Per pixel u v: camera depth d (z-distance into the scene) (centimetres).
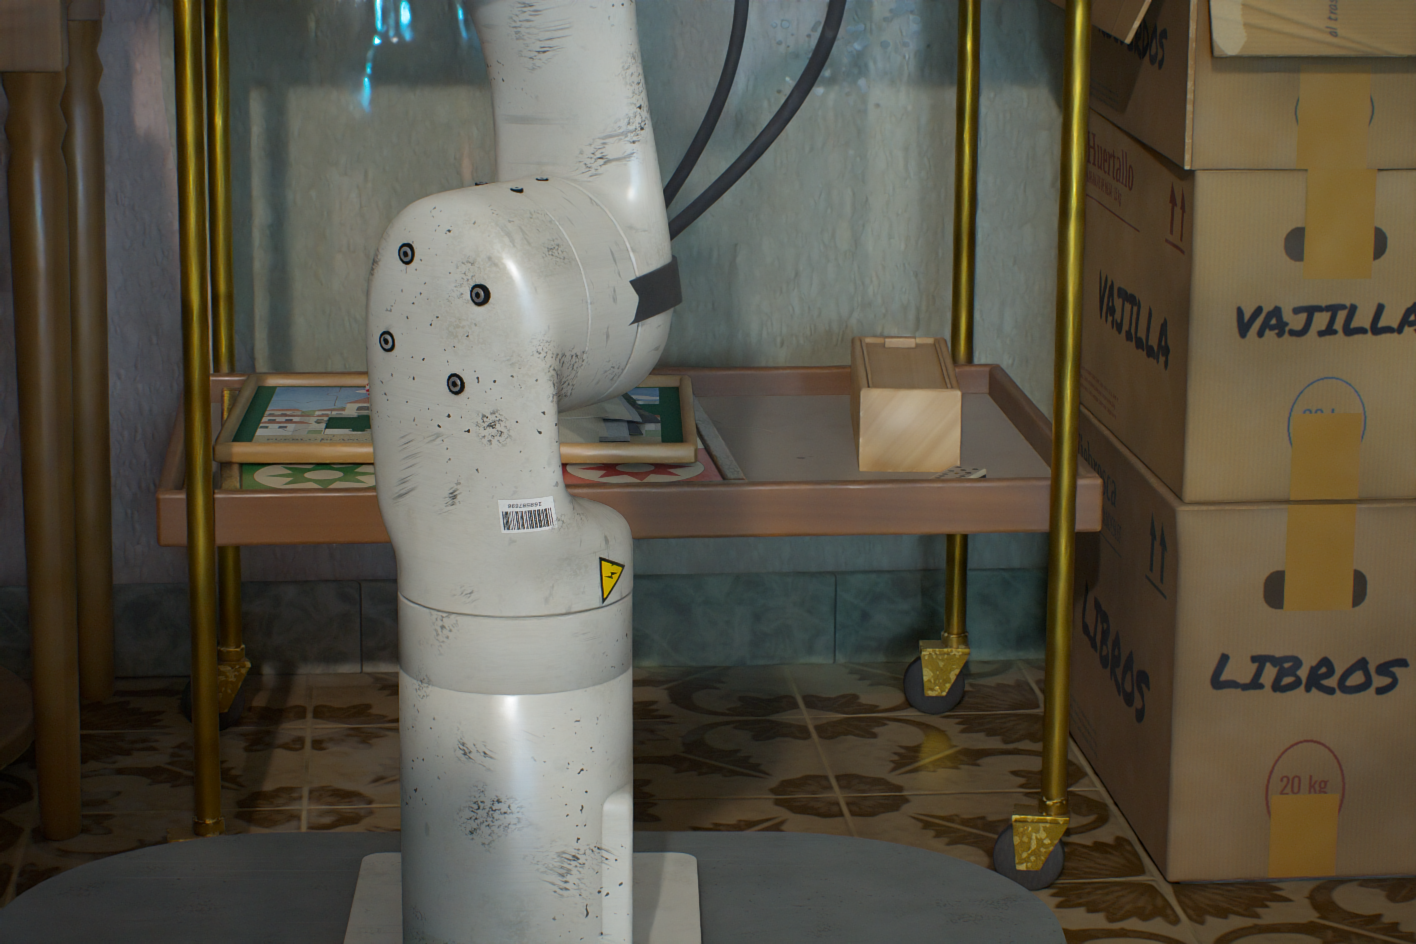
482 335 128.7
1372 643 239.8
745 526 235.2
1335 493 237.4
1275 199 232.6
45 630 246.9
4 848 249.0
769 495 234.9
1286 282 233.8
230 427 247.4
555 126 134.2
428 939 136.1
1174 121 233.9
